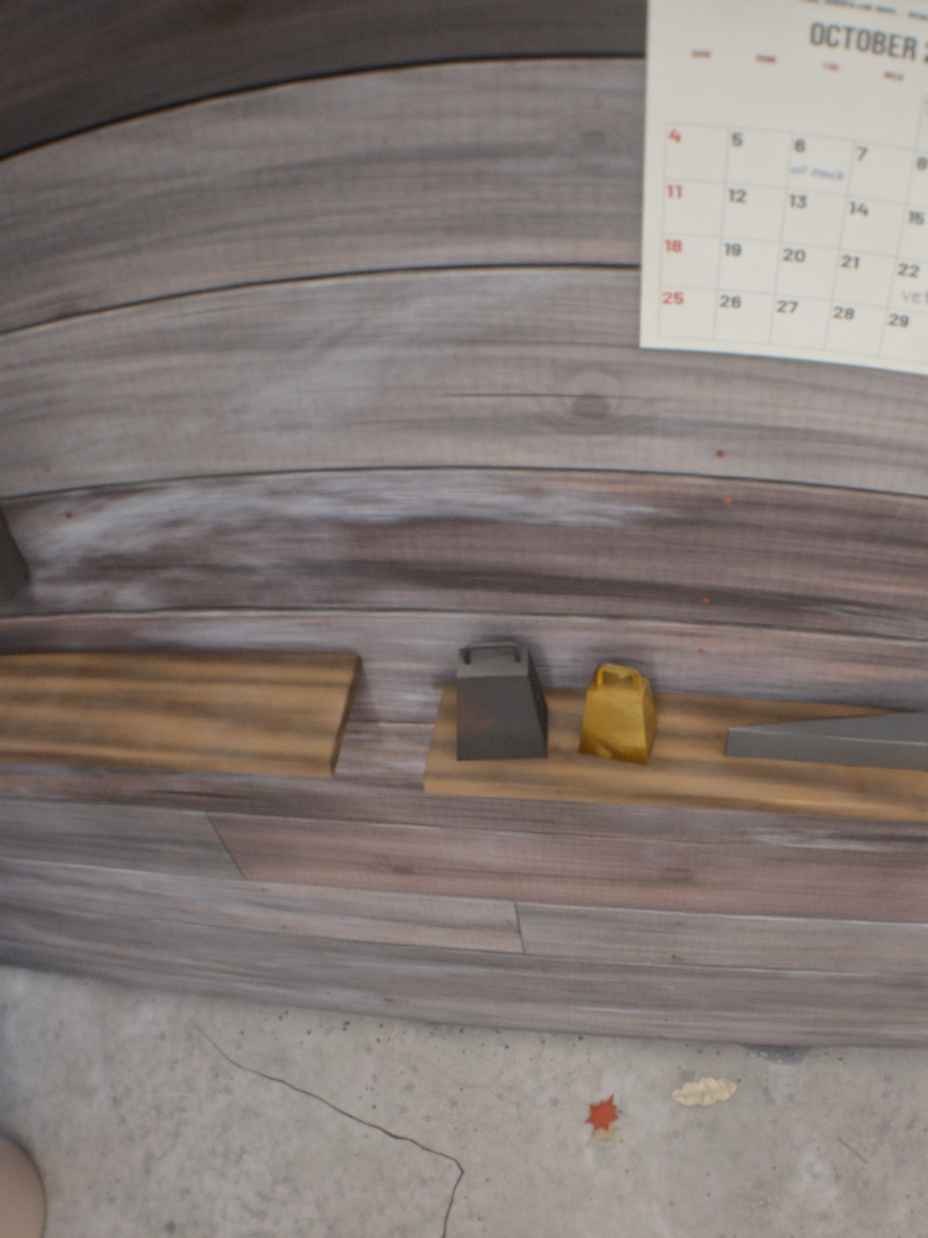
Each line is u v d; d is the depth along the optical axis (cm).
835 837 119.8
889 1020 169.2
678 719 97.1
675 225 57.0
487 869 131.0
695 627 90.9
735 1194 166.9
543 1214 164.3
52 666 95.0
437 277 61.1
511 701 88.4
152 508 79.1
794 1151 171.2
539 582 86.8
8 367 63.8
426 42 45.2
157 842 131.0
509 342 66.0
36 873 143.2
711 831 120.0
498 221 57.3
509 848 126.1
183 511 79.6
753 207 55.4
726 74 47.1
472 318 64.1
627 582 86.4
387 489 78.0
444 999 171.4
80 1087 170.7
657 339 65.0
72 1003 180.0
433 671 97.7
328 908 144.5
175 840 130.1
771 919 138.8
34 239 53.9
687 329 64.2
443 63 47.5
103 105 45.4
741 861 125.8
